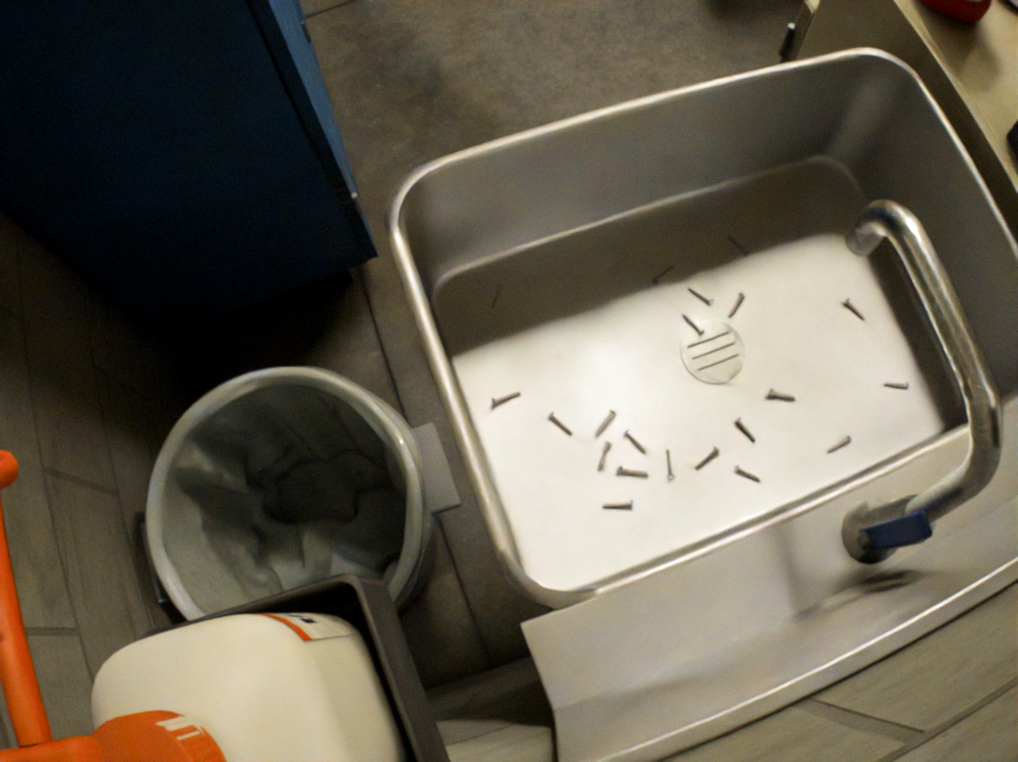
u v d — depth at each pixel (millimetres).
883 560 506
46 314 991
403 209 610
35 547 781
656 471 727
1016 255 571
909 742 198
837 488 531
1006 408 536
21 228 969
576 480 728
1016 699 182
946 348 348
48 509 841
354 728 289
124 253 1141
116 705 252
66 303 1068
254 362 1528
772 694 311
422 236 682
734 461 726
